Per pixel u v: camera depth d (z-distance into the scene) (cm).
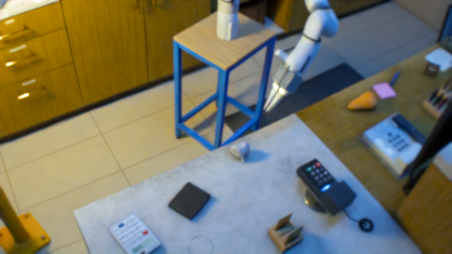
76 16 212.8
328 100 157.5
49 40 215.1
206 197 129.5
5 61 211.0
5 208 179.5
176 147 243.8
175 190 134.2
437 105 147.2
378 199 124.8
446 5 291.7
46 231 210.2
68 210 218.5
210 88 276.4
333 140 143.5
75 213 130.4
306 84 273.0
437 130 104.3
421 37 306.2
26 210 219.6
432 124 144.6
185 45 191.6
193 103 267.8
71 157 243.5
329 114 152.4
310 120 150.9
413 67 168.5
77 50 227.6
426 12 314.3
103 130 256.8
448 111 98.6
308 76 279.2
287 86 126.7
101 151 245.2
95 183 229.7
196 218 126.5
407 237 113.9
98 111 268.4
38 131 259.5
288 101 262.9
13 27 200.2
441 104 144.1
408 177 129.2
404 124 137.8
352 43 303.0
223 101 192.6
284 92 128.7
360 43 302.7
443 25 193.2
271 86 274.3
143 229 123.1
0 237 204.7
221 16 183.7
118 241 121.2
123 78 257.0
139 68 257.4
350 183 130.2
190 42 191.4
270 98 133.5
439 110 145.3
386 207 122.3
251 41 189.6
